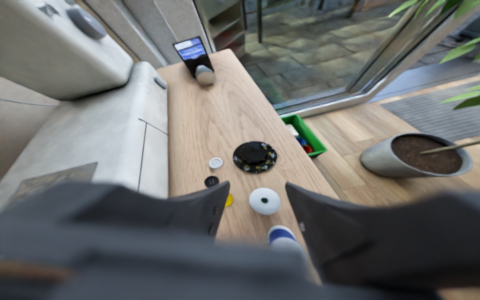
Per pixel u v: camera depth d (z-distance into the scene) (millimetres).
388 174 683
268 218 142
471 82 977
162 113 230
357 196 725
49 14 132
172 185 182
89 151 144
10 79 166
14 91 284
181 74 348
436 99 950
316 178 155
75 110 198
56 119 193
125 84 216
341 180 780
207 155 198
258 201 116
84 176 124
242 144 194
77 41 152
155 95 232
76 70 172
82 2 283
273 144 189
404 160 596
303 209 84
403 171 597
